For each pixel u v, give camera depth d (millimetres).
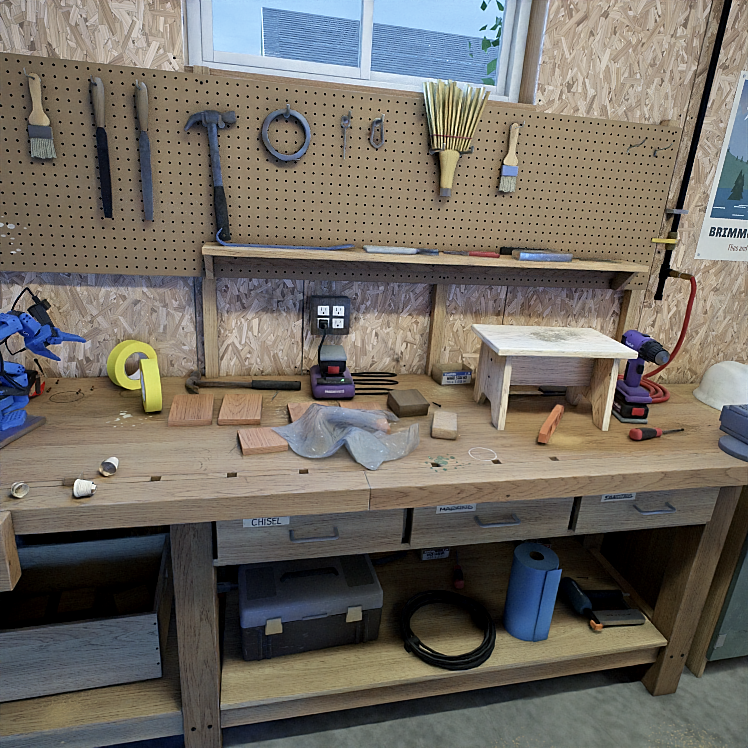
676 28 1668
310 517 1225
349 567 1633
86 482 1026
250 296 1656
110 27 1360
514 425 1489
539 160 1667
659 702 1739
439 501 1182
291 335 1725
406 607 1703
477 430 1442
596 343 1478
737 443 1406
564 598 1832
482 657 1551
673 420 1603
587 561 2028
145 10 1364
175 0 1371
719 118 1797
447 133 1531
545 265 1636
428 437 1381
